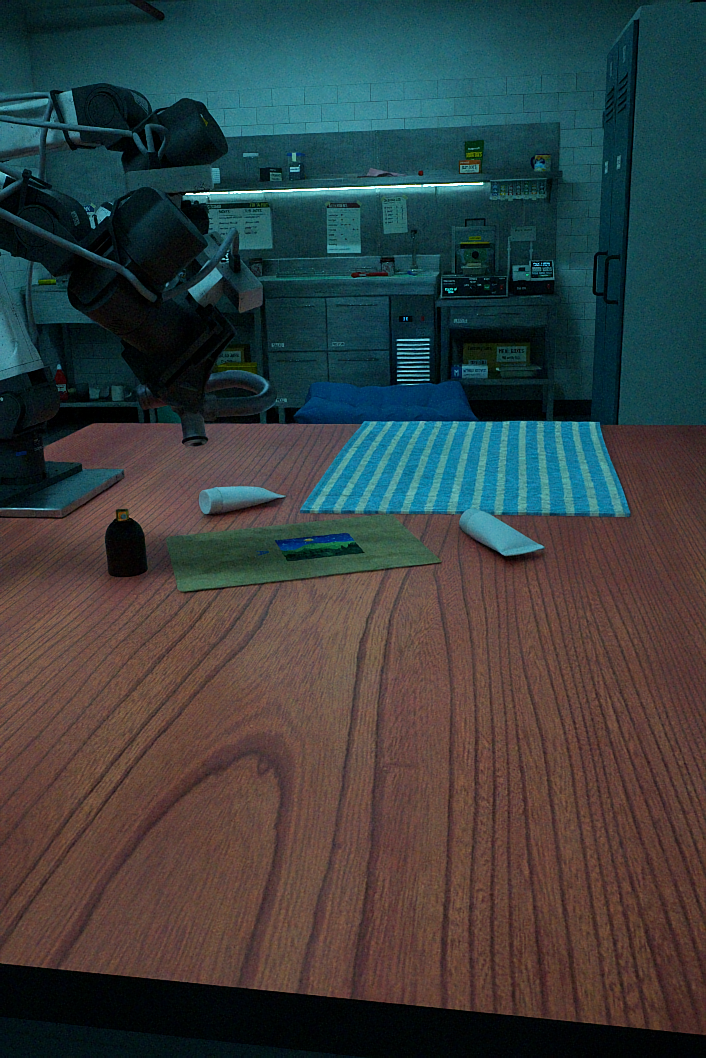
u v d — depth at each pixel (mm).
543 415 6229
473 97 5790
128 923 503
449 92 5798
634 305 3128
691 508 1171
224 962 474
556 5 5588
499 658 790
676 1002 441
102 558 1060
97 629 873
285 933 492
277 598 931
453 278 5588
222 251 867
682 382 3181
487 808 591
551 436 1555
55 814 598
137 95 1133
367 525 1141
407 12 5698
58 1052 504
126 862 551
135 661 806
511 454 1446
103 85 1096
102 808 603
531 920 496
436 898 514
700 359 3152
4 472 1283
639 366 3184
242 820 586
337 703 725
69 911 513
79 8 5924
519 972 462
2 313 1228
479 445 1509
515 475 1328
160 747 672
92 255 815
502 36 5672
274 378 5918
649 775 620
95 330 6520
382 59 5791
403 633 844
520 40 5666
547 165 5611
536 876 529
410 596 926
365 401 4797
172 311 903
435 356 5793
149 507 1247
